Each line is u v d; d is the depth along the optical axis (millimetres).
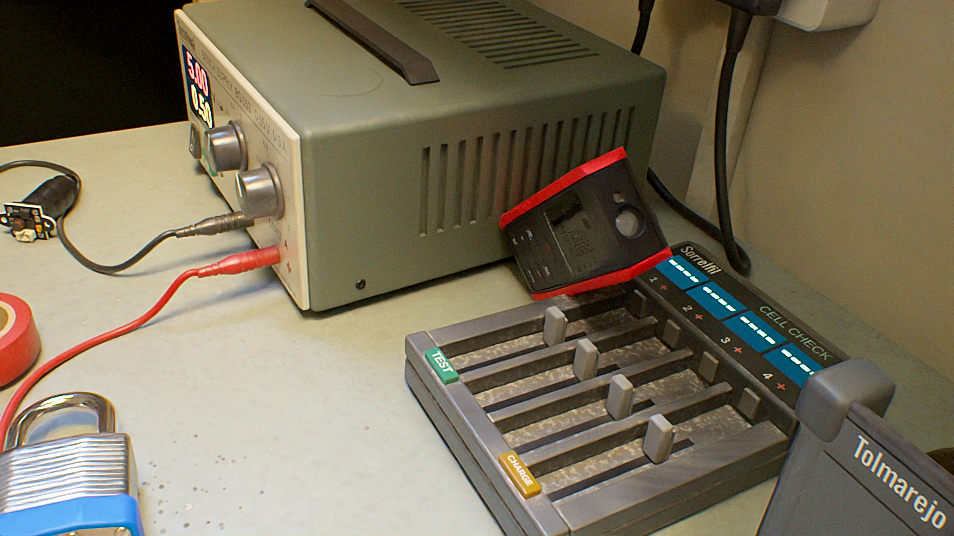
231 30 437
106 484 269
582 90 410
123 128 1386
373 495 309
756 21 456
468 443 307
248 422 337
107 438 287
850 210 445
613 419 329
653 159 578
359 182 364
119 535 256
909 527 186
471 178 399
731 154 501
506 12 504
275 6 479
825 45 436
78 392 321
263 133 370
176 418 336
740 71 474
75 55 1289
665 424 301
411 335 348
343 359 374
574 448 302
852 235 448
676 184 563
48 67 1278
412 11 493
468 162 392
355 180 362
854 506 199
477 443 299
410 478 318
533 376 348
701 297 369
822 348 341
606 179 320
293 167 346
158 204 479
